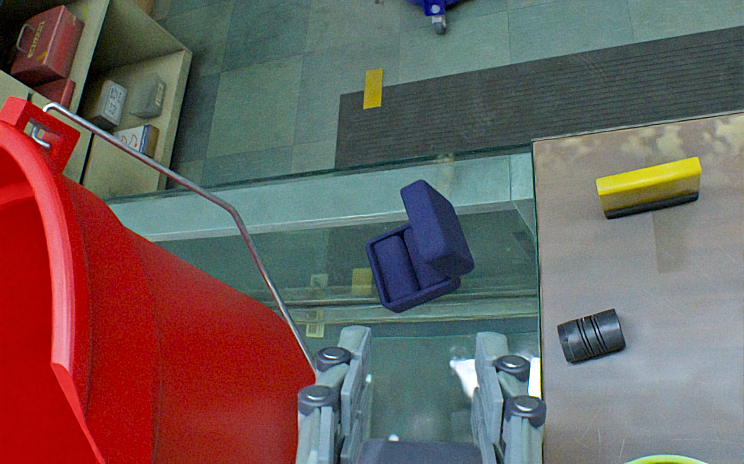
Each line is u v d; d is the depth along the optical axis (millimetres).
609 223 425
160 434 270
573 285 418
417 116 1636
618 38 1490
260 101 1897
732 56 1344
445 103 1618
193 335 321
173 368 292
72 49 1690
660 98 1380
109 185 1648
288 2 2029
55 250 239
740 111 415
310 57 1886
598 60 1485
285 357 417
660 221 410
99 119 1994
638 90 1411
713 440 341
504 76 1577
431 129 1604
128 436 228
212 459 303
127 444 225
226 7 2153
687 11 1440
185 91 2060
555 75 1519
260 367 375
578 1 1580
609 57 1477
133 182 1732
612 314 377
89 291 236
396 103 1682
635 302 396
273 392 376
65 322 221
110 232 295
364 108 1718
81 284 234
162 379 281
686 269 390
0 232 403
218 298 384
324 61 1855
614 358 387
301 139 1770
